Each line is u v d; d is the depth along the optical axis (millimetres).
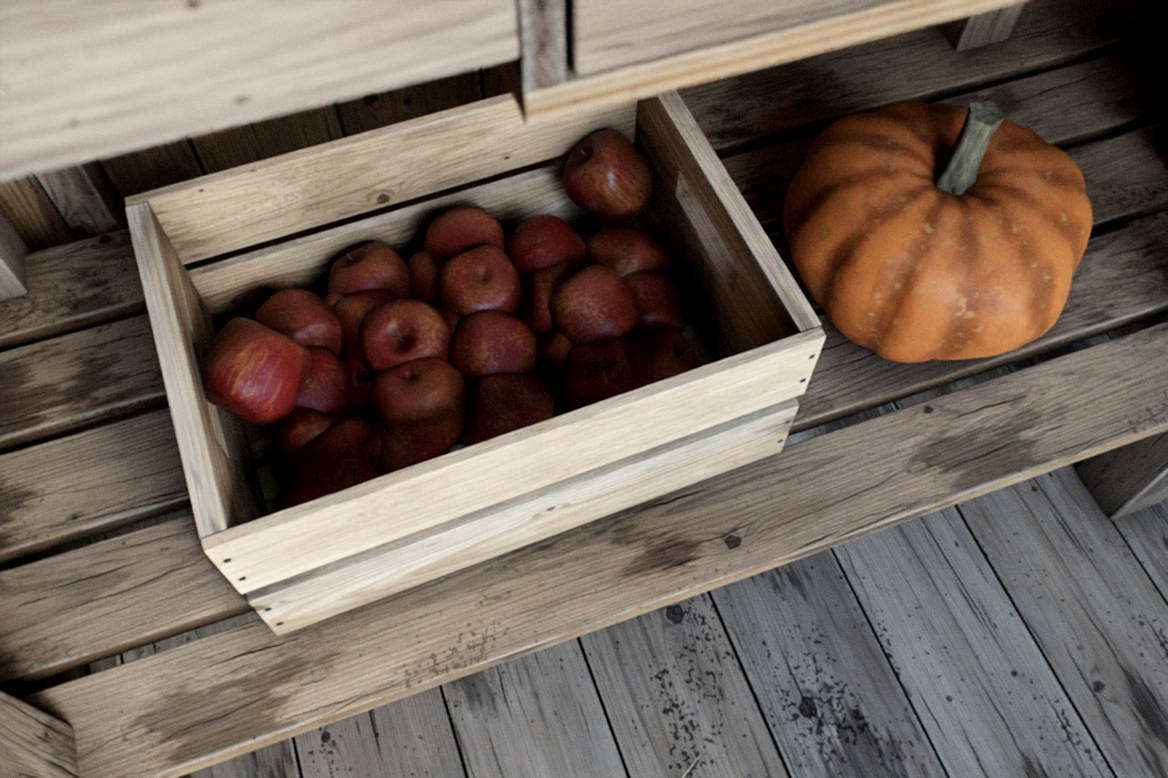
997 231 727
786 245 895
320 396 704
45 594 726
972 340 749
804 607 962
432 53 249
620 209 786
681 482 755
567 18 260
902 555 991
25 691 710
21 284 849
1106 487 999
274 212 745
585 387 714
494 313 724
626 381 709
